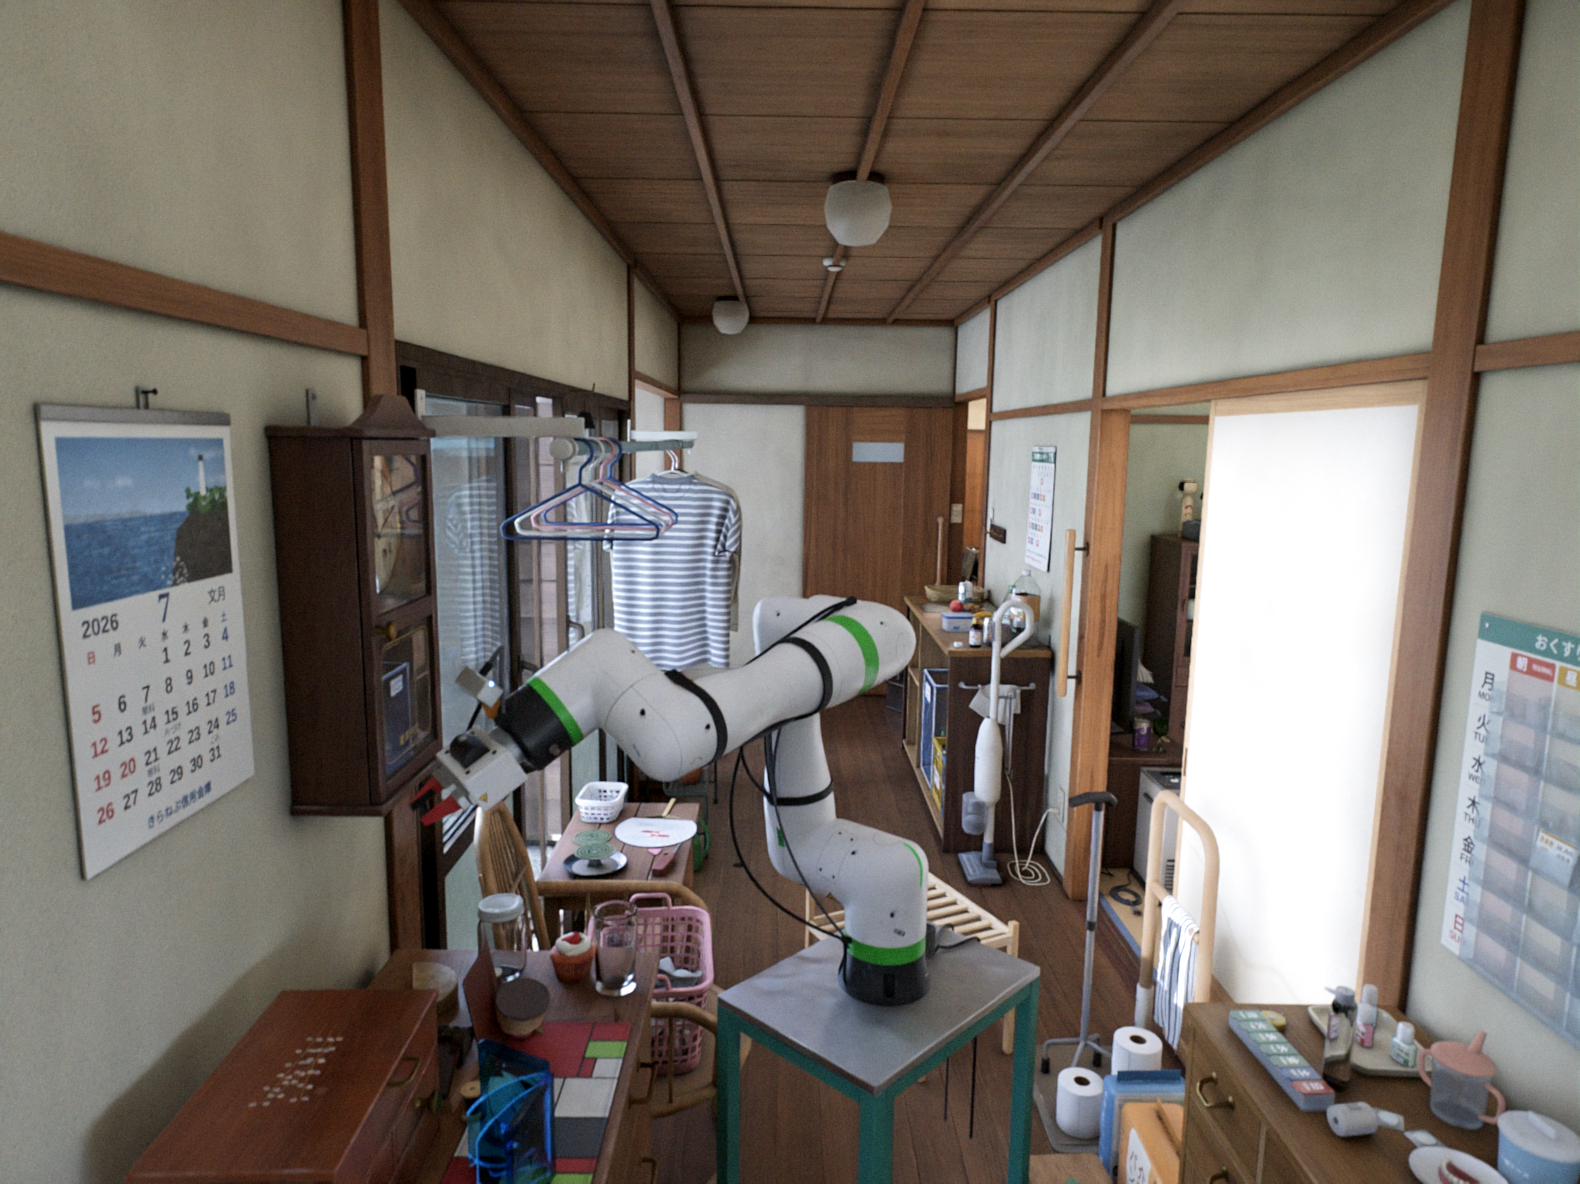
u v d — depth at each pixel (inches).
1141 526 224.74
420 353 75.18
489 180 94.38
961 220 147.02
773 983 65.64
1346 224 82.62
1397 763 73.82
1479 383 66.66
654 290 207.94
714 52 84.58
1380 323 77.72
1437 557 69.65
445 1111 53.39
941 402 265.23
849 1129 102.67
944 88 92.61
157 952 45.28
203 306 47.29
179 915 46.89
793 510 272.39
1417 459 73.41
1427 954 71.22
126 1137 43.36
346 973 65.18
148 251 43.99
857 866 63.58
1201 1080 68.44
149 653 44.02
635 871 110.32
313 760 57.04
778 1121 103.70
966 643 172.07
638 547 152.07
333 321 60.94
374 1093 42.55
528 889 96.10
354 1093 42.53
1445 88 70.59
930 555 271.87
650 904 107.69
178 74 46.05
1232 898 102.21
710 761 49.26
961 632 182.05
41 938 38.17
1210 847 96.71
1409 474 74.39
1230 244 103.92
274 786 55.51
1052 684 168.87
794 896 154.84
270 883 55.24
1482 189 65.77
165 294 44.39
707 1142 100.49
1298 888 89.38
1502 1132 55.11
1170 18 73.75
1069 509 160.27
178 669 46.13
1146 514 224.33
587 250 141.73
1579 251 58.54
